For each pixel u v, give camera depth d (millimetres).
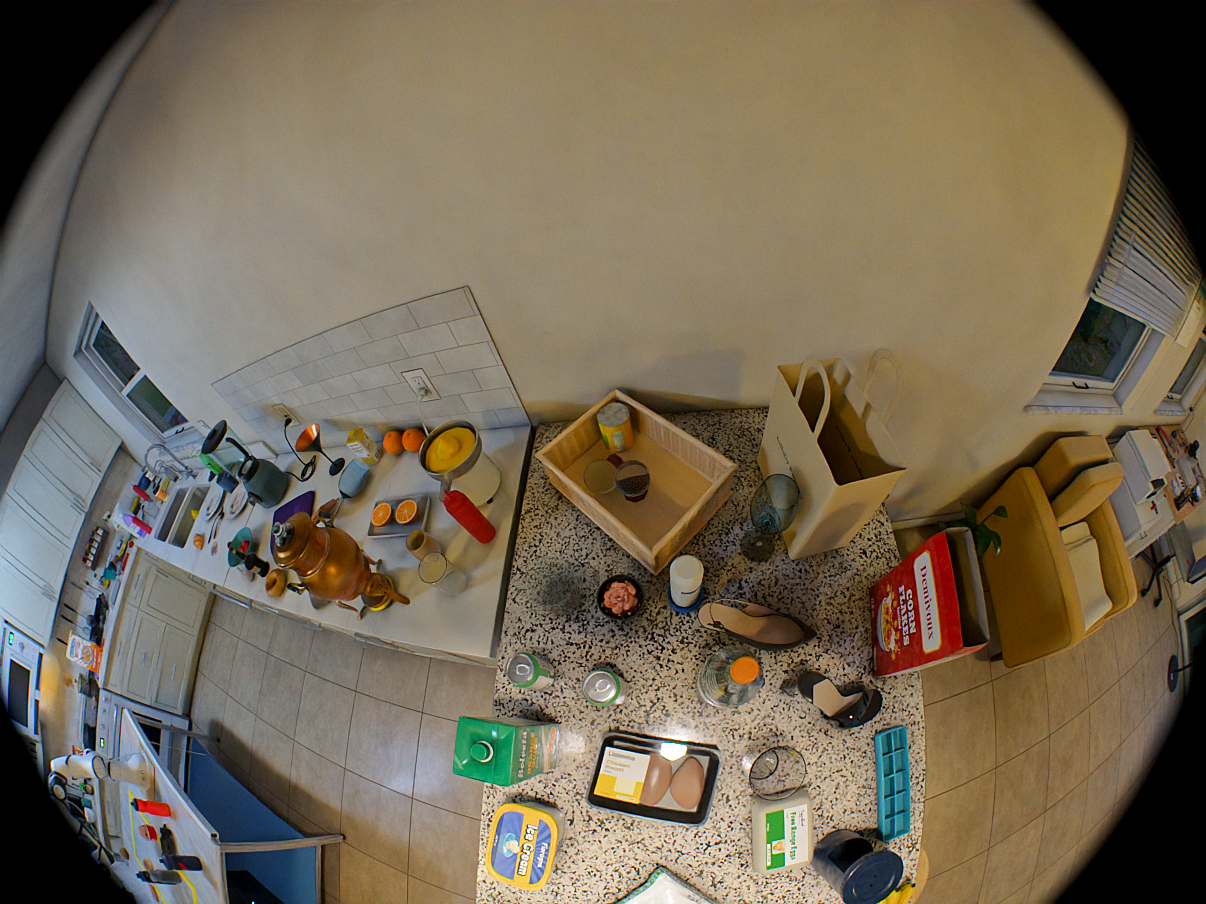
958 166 353
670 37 326
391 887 880
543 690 672
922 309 638
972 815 588
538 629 749
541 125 467
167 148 284
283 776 1231
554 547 854
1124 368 495
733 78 369
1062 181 220
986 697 905
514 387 981
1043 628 679
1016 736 704
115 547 1364
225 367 908
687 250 647
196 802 835
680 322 786
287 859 759
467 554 889
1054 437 848
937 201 431
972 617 353
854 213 515
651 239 636
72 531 865
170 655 1441
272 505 1127
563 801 531
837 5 204
